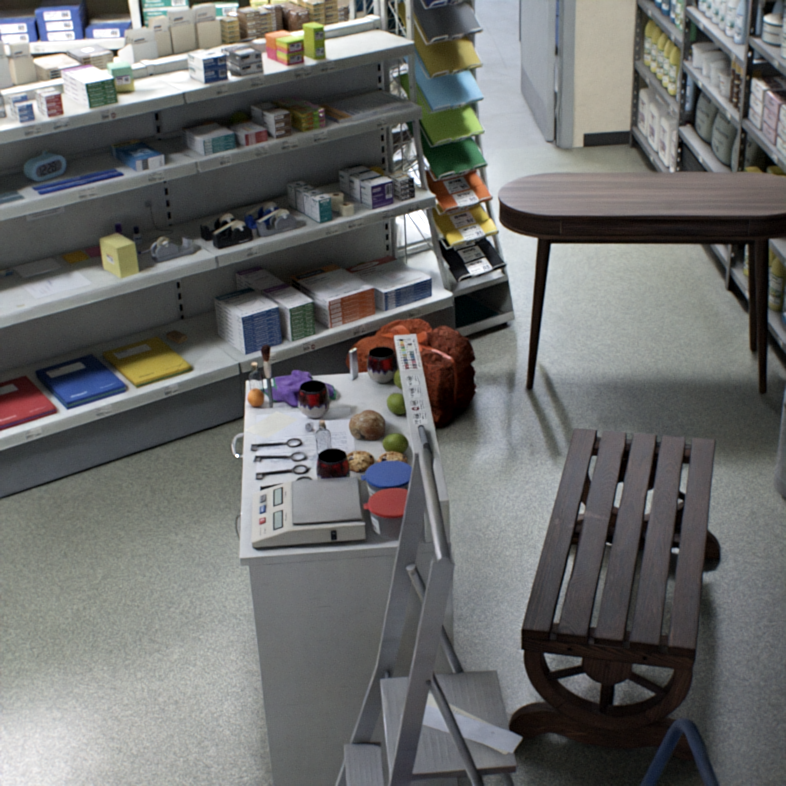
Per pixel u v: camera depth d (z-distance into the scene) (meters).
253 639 4.355
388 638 3.144
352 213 5.623
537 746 3.894
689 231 5.241
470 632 4.341
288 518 3.390
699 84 6.639
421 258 6.316
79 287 5.114
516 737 2.977
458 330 6.036
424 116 5.826
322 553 3.357
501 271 6.137
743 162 6.134
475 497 5.002
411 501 2.968
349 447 3.770
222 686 4.169
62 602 4.563
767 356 5.841
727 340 5.983
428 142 5.793
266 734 3.981
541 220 5.295
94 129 5.276
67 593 4.605
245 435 3.850
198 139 5.256
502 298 6.214
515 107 8.911
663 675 4.130
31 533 4.921
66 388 5.246
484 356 5.949
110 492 5.133
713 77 6.516
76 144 5.260
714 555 4.612
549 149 8.193
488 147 8.269
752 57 5.911
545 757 3.856
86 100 4.970
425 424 3.629
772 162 6.188
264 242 5.414
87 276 5.198
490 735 2.982
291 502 3.452
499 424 5.445
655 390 5.629
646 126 7.888
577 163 7.966
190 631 4.403
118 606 4.532
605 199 5.380
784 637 4.259
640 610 3.742
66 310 5.506
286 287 5.688
